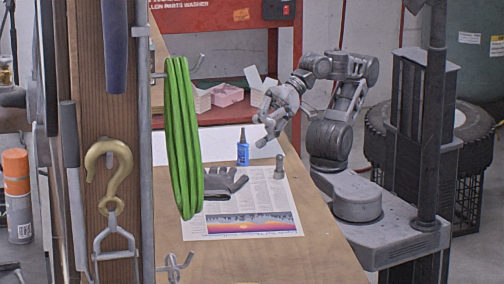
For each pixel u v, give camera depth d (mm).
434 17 3225
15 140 3801
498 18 5447
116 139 1876
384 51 6133
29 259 3100
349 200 3466
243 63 6071
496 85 5565
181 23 5369
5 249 3152
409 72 3488
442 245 3475
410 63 3476
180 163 1927
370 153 4848
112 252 1937
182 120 1934
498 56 5514
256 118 3483
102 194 1968
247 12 5384
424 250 3444
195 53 6025
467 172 4699
